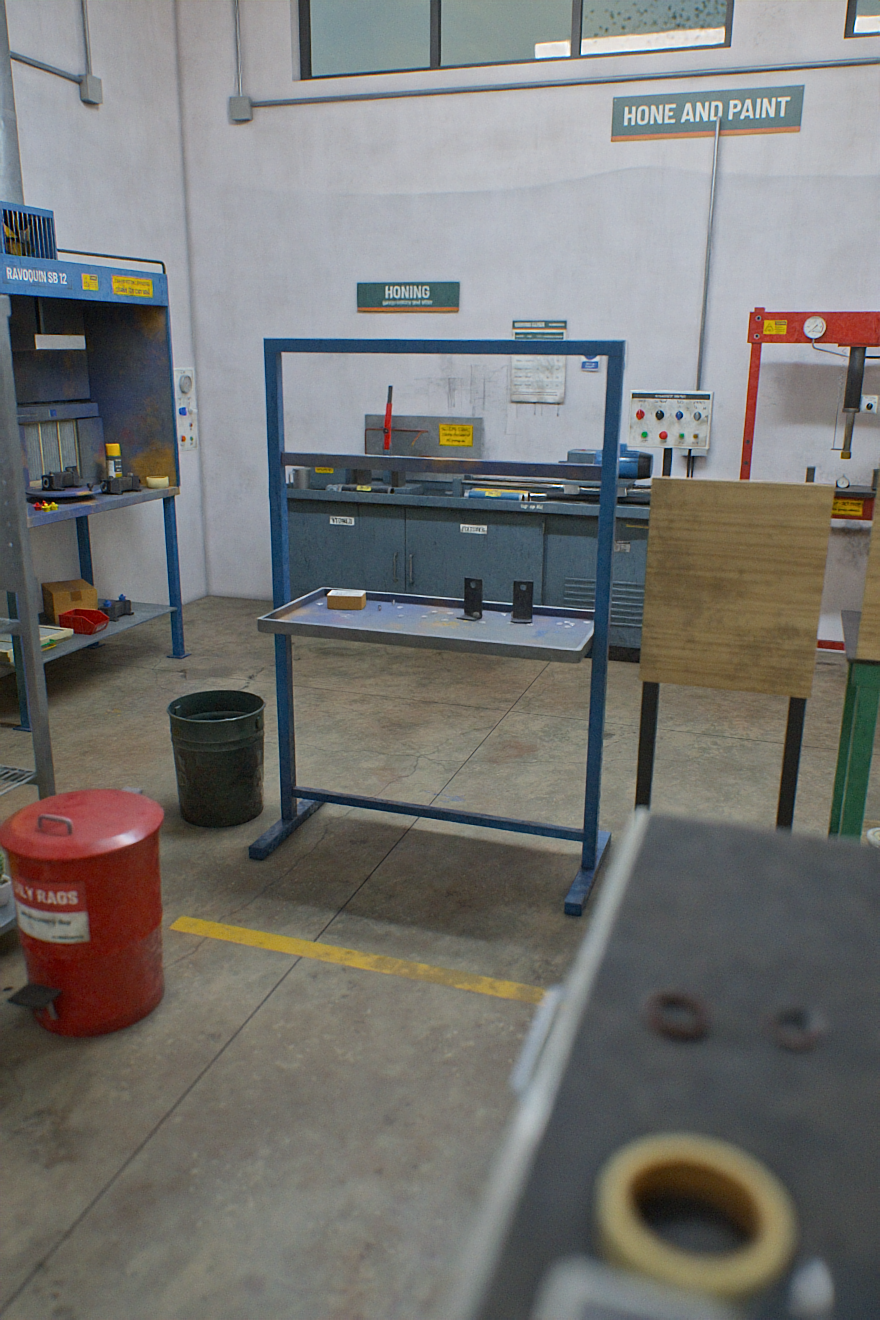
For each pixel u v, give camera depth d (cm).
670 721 443.7
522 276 549.9
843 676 508.1
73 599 487.8
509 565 528.2
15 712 447.0
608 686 489.4
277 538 312.2
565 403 560.1
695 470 547.6
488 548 529.4
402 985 257.3
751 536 248.7
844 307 505.1
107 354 502.0
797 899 93.0
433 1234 184.8
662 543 255.9
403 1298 172.3
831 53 479.4
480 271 556.1
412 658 531.0
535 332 553.9
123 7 530.8
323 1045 234.8
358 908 292.6
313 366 600.6
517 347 274.4
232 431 628.1
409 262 567.0
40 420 469.8
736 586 252.9
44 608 504.5
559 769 391.5
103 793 249.0
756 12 484.6
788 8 480.1
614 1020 75.8
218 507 645.0
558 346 271.0
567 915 290.0
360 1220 187.6
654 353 538.8
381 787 373.8
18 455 243.6
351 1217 188.3
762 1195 57.1
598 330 544.7
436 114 542.2
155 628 583.3
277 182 578.9
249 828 340.8
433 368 578.3
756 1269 52.5
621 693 479.6
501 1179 61.7
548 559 522.9
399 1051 233.0
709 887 94.8
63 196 502.7
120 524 570.7
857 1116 66.5
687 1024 75.4
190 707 354.5
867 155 485.4
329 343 290.8
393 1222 187.3
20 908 231.2
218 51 570.2
